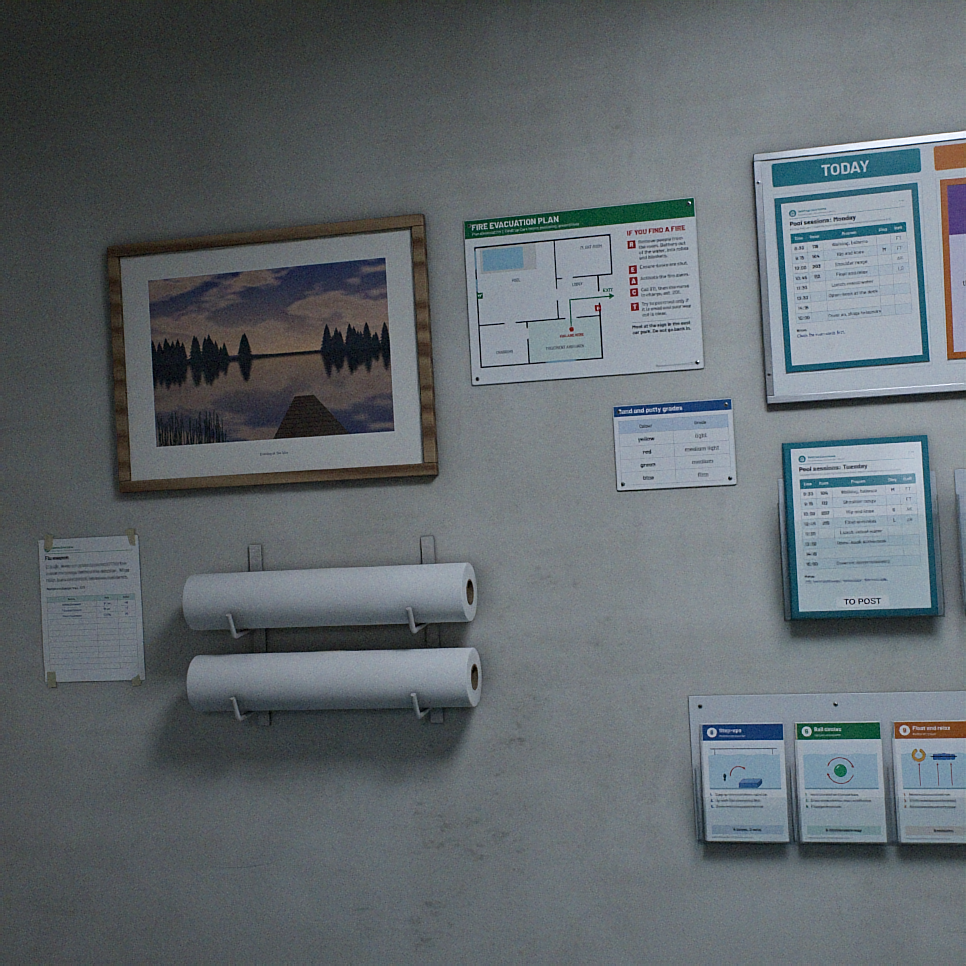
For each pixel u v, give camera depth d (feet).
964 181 8.192
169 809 9.459
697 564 8.617
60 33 9.662
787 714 8.475
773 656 8.507
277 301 9.245
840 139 8.417
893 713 8.329
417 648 9.045
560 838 8.819
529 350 8.859
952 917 8.259
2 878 9.759
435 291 9.019
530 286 8.858
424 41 9.039
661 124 8.674
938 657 8.279
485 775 8.935
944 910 8.270
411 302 9.024
